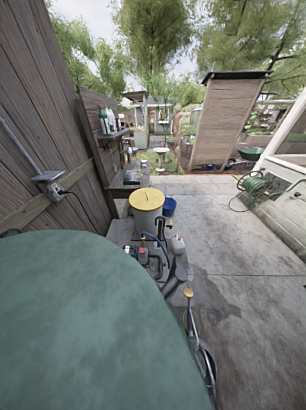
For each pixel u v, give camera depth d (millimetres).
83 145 876
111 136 902
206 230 1642
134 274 143
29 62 493
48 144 583
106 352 90
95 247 171
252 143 6042
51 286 123
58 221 644
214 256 1340
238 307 984
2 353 85
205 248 1421
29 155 493
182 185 2705
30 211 480
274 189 1558
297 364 758
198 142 2769
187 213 1930
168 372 87
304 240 1260
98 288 126
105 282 131
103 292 123
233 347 815
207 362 577
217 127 2556
